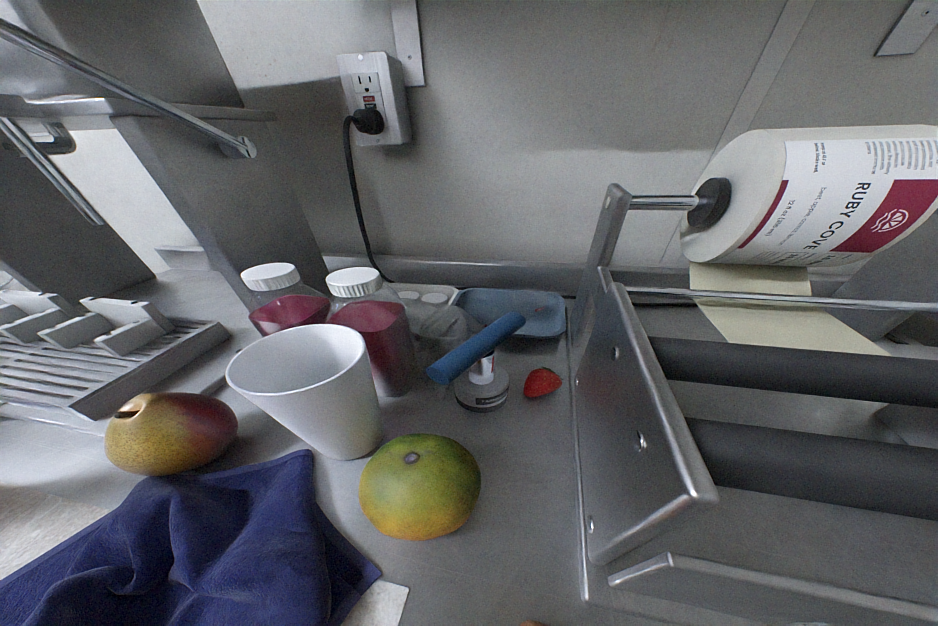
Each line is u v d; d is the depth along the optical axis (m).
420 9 0.345
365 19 0.360
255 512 0.215
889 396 0.153
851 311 0.301
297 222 0.424
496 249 0.540
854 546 0.187
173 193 0.287
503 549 0.200
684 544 0.191
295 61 0.402
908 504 0.105
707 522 0.201
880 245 0.209
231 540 0.195
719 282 0.278
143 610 0.175
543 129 0.402
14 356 0.337
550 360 0.365
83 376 0.304
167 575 0.188
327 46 0.385
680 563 0.118
